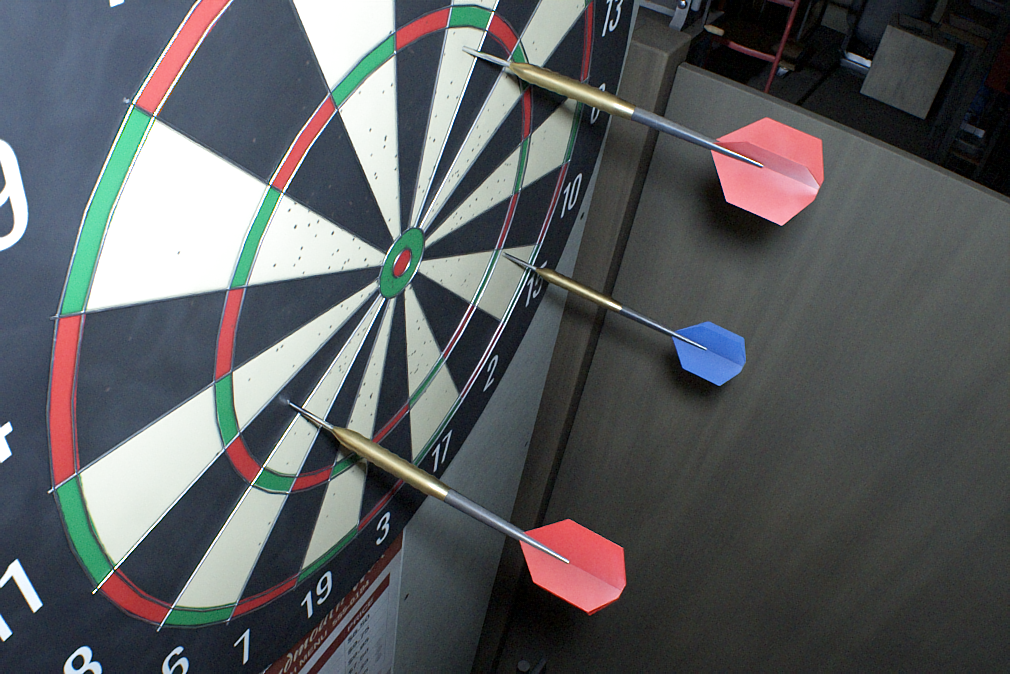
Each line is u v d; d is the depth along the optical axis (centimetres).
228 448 27.9
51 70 15.1
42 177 16.1
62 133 16.1
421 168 31.7
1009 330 63.0
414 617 79.9
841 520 82.9
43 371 18.5
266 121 22.2
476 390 51.1
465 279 41.2
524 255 47.8
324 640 58.0
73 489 21.2
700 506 92.0
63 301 18.2
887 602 86.0
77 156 16.8
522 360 73.1
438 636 94.6
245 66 20.3
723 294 75.3
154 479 24.6
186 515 27.2
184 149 19.8
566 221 52.3
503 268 45.5
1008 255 59.9
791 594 92.7
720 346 40.5
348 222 28.7
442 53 28.9
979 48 361.3
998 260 60.5
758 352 76.9
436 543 74.7
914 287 65.5
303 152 24.4
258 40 20.3
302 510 35.7
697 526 94.1
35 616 21.7
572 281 43.1
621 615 111.4
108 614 25.2
